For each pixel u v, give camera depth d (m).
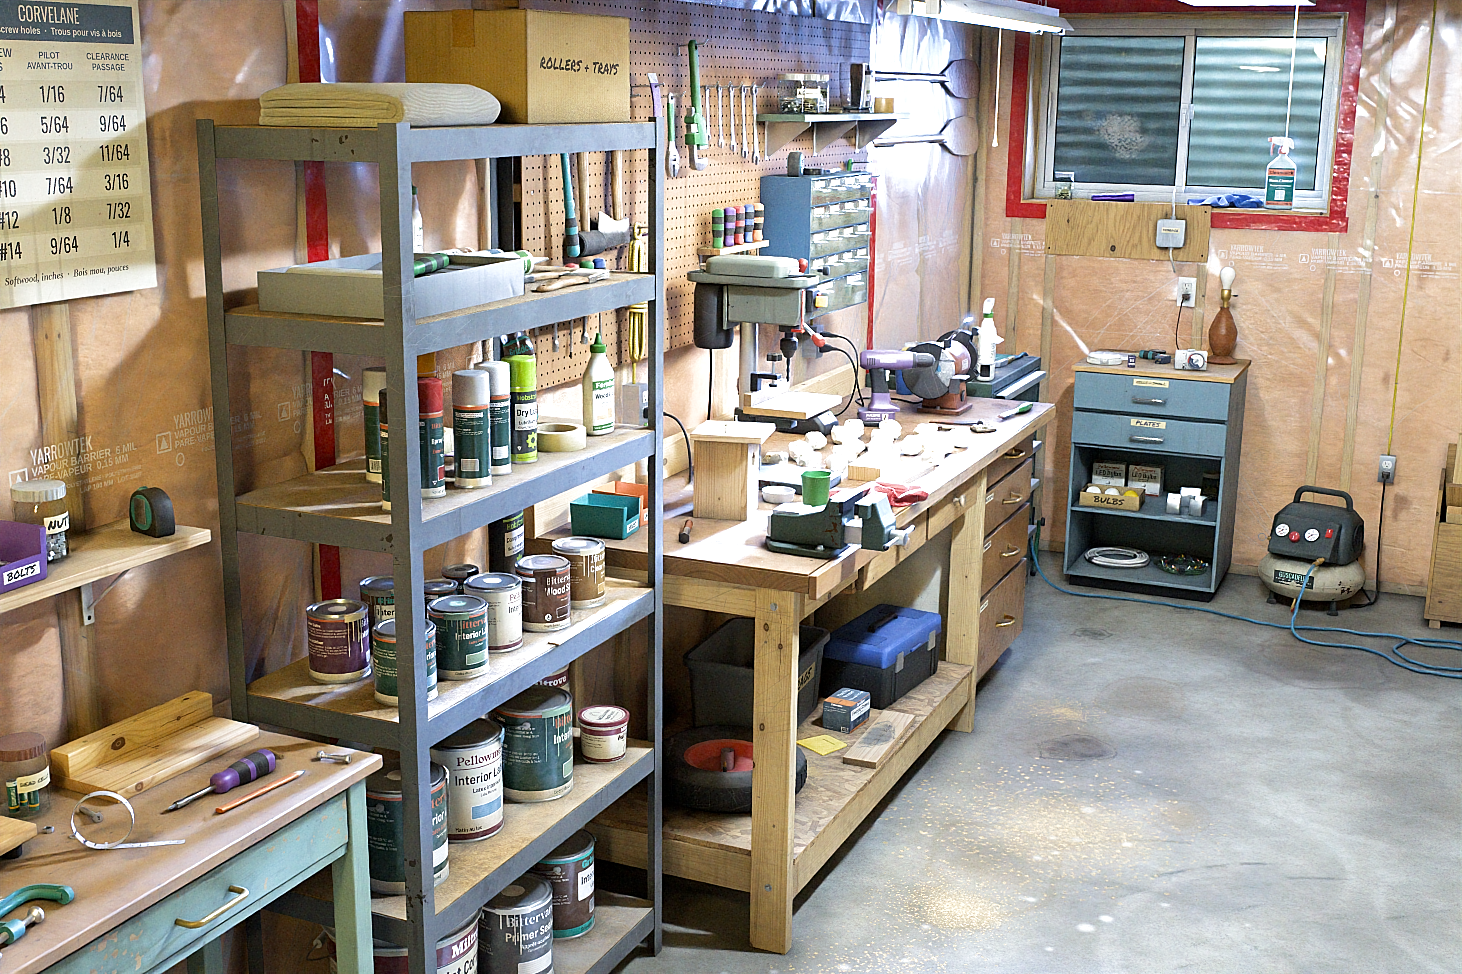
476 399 2.874
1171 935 3.828
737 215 4.492
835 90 5.189
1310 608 6.295
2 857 2.270
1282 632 6.009
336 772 2.571
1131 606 6.297
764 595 3.555
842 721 4.438
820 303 4.127
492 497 2.875
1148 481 6.644
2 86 2.314
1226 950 3.762
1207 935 3.829
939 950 3.752
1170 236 6.502
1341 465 6.487
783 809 3.647
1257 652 5.790
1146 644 5.863
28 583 2.284
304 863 2.523
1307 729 5.087
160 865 2.255
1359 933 3.842
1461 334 6.201
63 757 2.483
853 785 4.108
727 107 4.474
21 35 2.334
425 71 3.055
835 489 4.225
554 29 3.000
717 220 4.371
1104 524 6.895
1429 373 6.281
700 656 4.456
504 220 3.507
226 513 2.804
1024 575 5.547
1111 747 4.933
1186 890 4.047
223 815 2.413
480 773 3.109
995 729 5.064
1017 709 5.231
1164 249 6.576
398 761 3.014
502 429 2.993
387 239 2.552
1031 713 5.198
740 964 3.683
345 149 2.552
